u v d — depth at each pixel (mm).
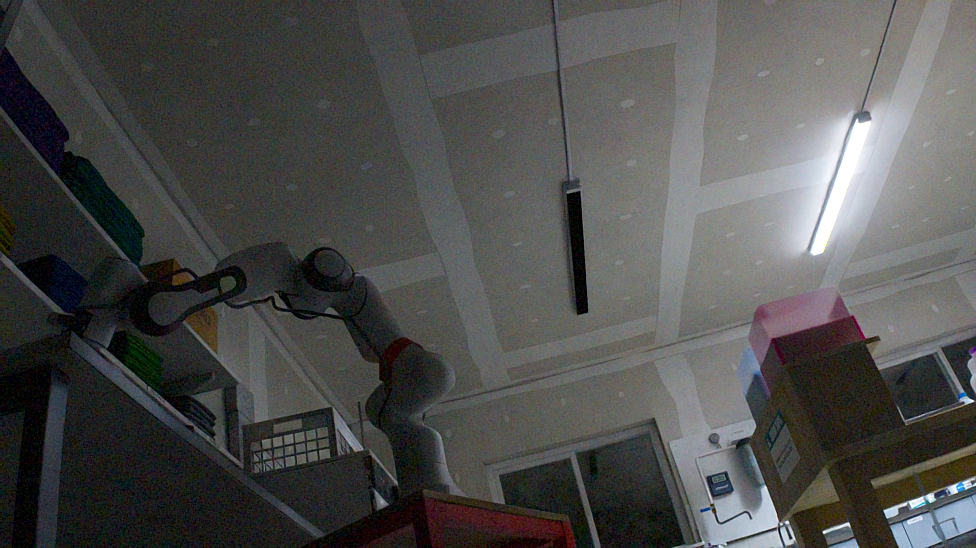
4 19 1253
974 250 5072
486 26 2697
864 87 3379
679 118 3315
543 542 1509
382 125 2989
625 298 4517
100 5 2247
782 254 4494
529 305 4352
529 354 4845
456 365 4763
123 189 2598
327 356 4352
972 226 4762
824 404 2270
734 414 4818
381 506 2381
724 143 3520
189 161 2906
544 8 2682
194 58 2519
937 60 3312
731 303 4870
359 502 2337
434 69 2812
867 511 2083
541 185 3502
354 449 2844
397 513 1235
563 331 4690
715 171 3684
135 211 2663
